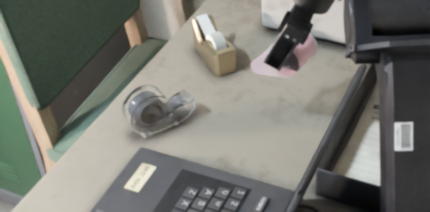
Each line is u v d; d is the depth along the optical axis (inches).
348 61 44.42
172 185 35.71
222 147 38.92
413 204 21.54
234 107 41.56
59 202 36.41
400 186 21.48
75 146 39.72
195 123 40.64
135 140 39.81
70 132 56.79
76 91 70.22
